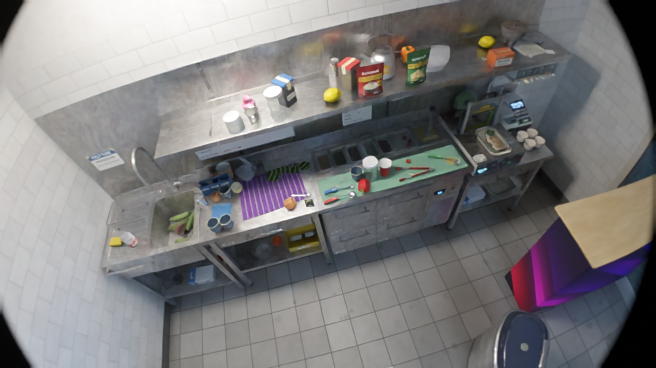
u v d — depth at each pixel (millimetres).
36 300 1248
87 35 1279
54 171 1609
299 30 1522
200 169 2070
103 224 1946
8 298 1073
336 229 2097
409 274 2377
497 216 2564
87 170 1864
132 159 1640
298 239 2350
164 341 2236
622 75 1610
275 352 2155
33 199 1406
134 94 1565
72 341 1388
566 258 1506
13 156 1321
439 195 2077
